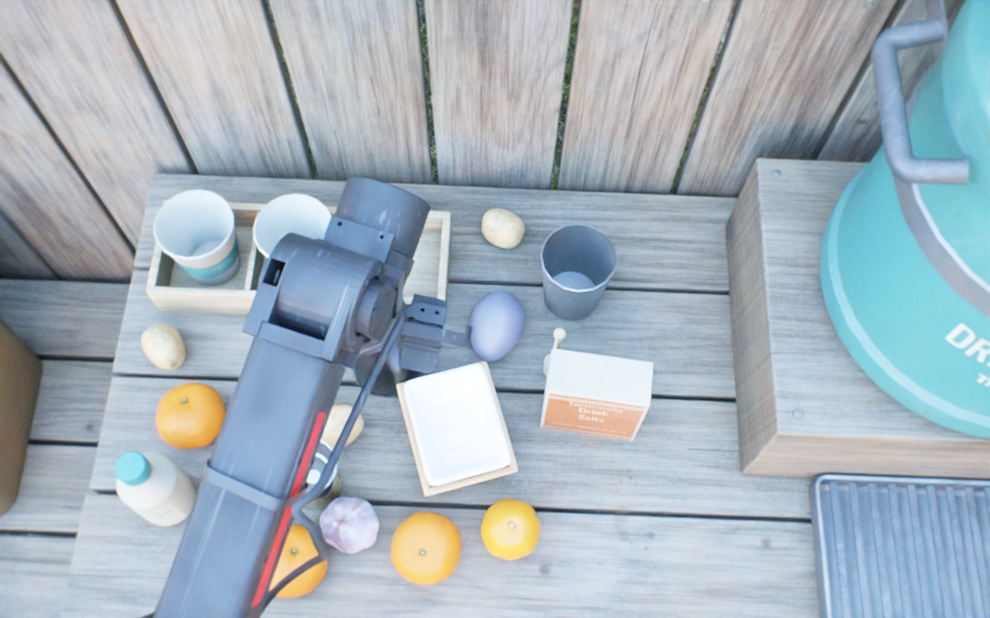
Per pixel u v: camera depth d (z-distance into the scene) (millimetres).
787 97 1028
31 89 1062
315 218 1087
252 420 593
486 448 1032
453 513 1027
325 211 1056
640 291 1138
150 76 1052
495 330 1054
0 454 1288
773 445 948
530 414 1073
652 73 1001
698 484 1046
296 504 586
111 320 1451
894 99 694
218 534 585
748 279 1049
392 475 1042
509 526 972
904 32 715
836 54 963
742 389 1055
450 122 1091
